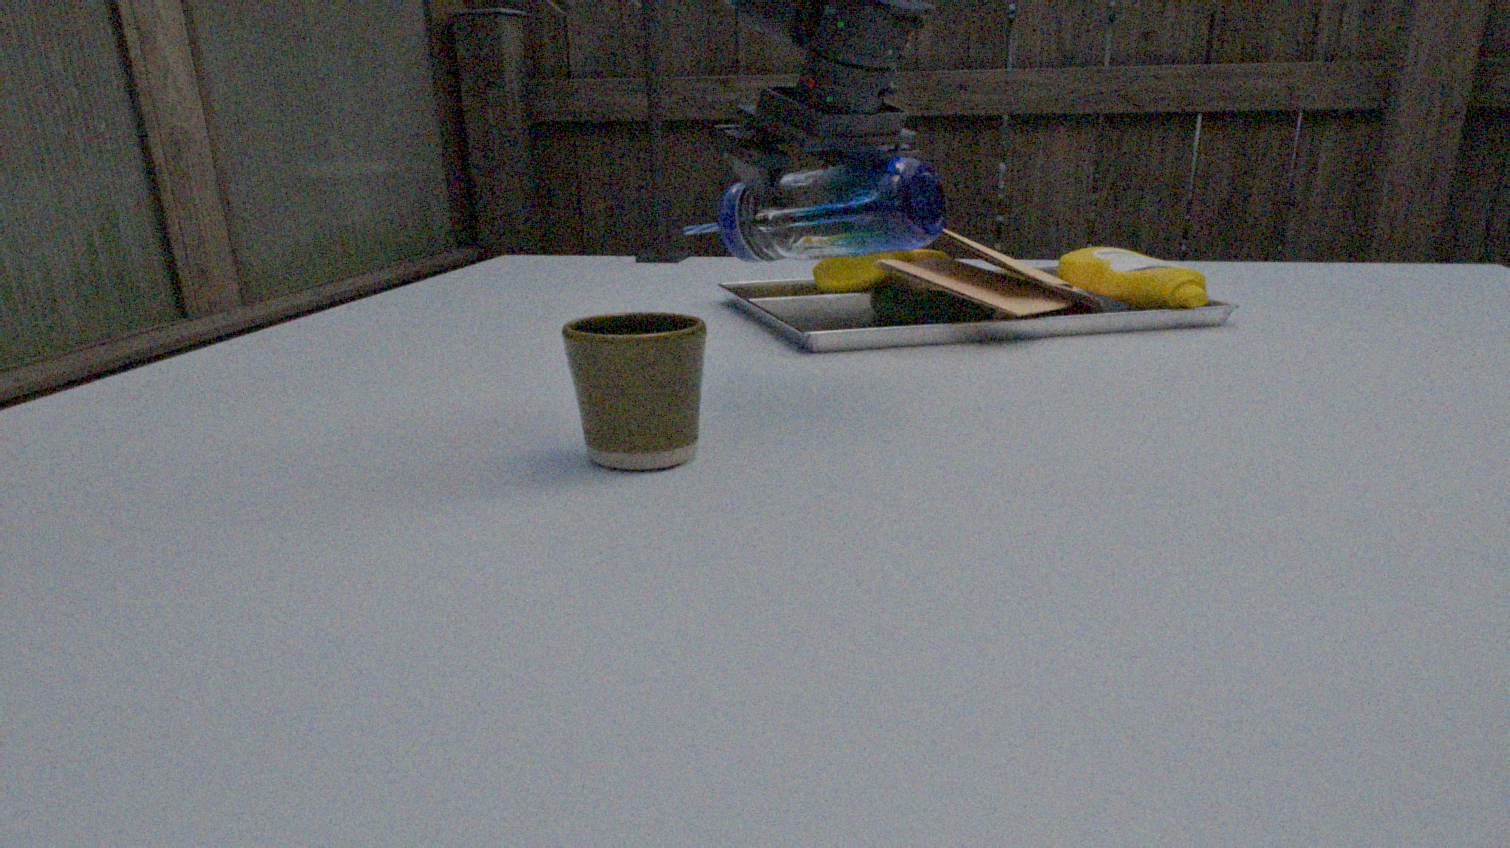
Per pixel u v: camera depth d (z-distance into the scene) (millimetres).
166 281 1410
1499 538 584
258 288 1584
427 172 2018
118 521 646
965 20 1939
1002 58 1950
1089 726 418
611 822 367
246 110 1536
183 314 1435
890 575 553
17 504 678
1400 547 575
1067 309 1118
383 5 1846
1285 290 1321
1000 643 483
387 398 908
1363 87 1821
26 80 1194
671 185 2152
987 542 592
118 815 376
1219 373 938
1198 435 770
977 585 540
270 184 1595
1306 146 1907
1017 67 1950
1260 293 1305
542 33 2091
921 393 892
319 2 1679
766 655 476
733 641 489
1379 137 1834
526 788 387
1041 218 2037
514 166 2066
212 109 1453
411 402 895
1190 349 1027
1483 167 1866
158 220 1391
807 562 571
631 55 2075
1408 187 1783
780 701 439
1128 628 494
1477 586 529
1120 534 599
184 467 742
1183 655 469
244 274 1535
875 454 742
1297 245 1969
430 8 1970
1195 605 515
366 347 1103
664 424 699
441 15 2006
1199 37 1876
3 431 835
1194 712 426
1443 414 808
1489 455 716
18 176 1192
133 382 978
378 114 1852
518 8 2083
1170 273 1116
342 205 1769
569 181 2189
